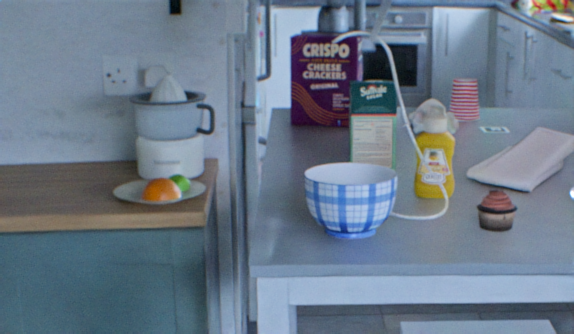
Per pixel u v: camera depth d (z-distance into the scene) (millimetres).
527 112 2770
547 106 4920
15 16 2099
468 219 1830
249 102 3384
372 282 1623
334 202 1663
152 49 2155
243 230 3512
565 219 1843
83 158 2222
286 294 1619
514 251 1670
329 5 5152
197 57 2171
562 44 4609
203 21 2146
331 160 2218
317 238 1715
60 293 1892
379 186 1666
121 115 2198
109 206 1893
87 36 2131
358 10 5074
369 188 1658
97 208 1881
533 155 2088
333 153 2278
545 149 2105
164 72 2143
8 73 2140
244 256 3546
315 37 2464
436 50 6031
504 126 2588
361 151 2109
